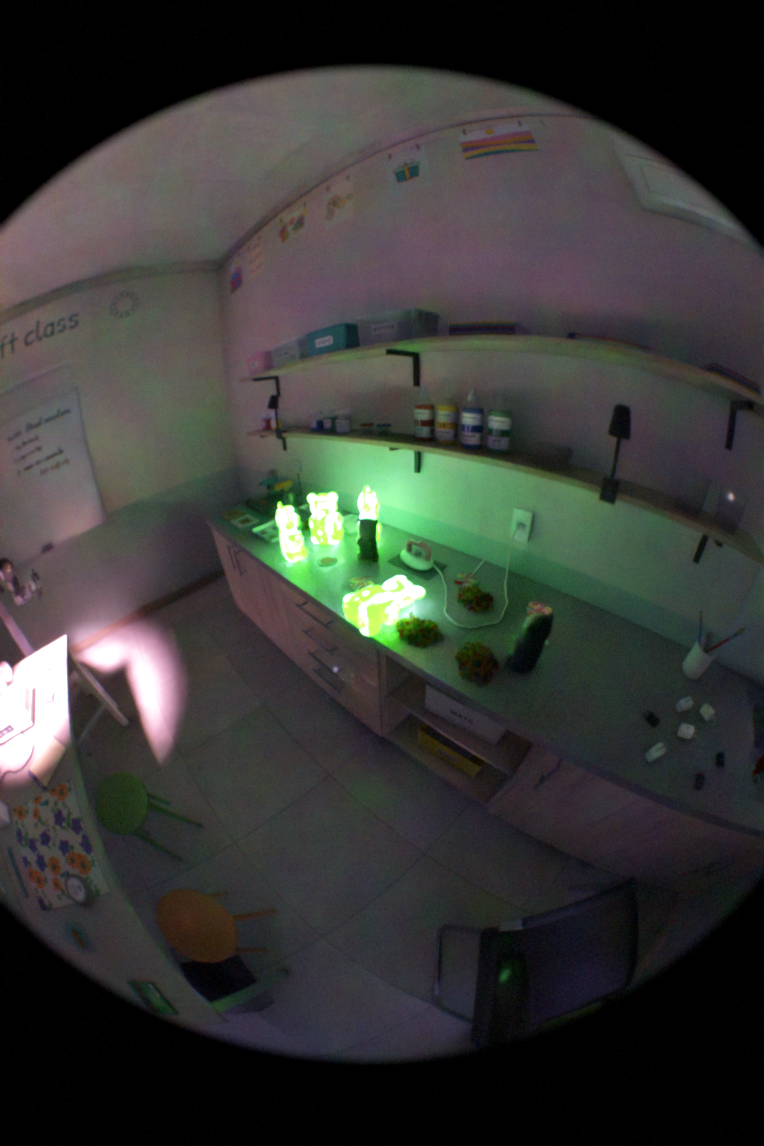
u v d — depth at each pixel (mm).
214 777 1224
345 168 583
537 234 470
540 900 607
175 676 1794
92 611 1950
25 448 1135
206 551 2666
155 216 610
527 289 622
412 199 601
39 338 838
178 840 876
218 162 360
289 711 1619
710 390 364
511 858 833
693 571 616
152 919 430
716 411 396
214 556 2745
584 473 727
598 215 287
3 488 1070
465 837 968
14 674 770
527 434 885
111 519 1903
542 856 800
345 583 1128
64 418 1314
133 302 1278
